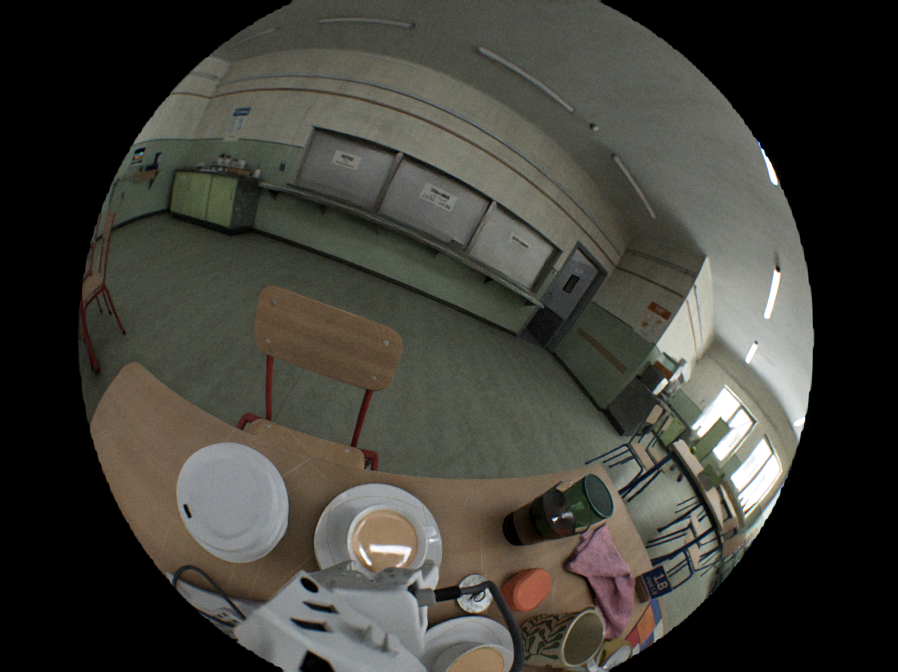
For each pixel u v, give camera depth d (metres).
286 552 0.098
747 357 1.275
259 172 1.524
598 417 2.419
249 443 0.166
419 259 2.699
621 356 2.544
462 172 2.111
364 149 1.895
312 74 0.904
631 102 0.542
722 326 1.832
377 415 1.004
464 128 1.771
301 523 0.134
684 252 1.672
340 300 1.762
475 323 3.088
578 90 0.795
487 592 0.132
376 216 2.305
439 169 2.092
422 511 0.205
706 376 2.573
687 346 2.302
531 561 0.184
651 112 0.480
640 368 2.255
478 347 2.386
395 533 0.153
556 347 3.888
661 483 1.564
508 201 2.359
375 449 0.838
